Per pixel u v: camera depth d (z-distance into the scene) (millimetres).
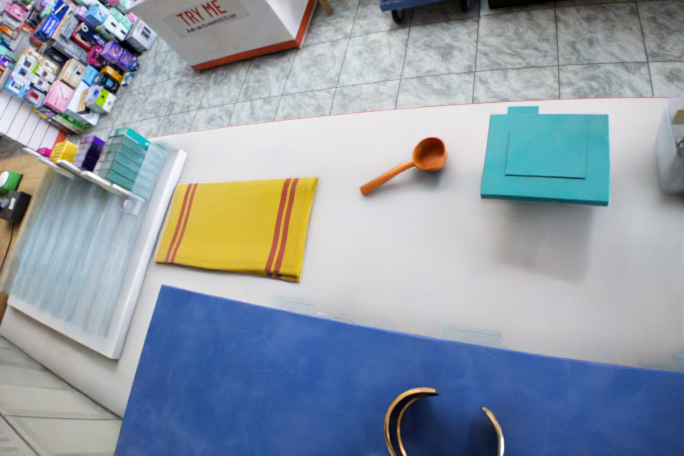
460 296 442
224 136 743
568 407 189
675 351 321
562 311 385
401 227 507
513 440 195
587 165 363
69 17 2833
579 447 179
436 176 509
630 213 383
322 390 256
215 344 310
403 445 221
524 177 390
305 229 567
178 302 346
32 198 1061
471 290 438
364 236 527
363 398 242
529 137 400
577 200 358
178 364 321
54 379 726
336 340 264
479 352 220
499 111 499
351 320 493
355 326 262
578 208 412
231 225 642
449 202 488
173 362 324
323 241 554
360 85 1836
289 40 2103
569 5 1468
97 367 687
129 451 313
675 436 159
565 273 397
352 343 258
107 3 2935
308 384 262
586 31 1394
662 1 1275
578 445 179
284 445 254
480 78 1548
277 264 567
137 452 308
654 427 165
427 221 493
